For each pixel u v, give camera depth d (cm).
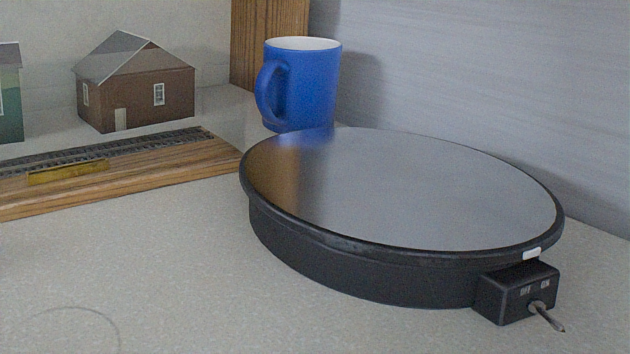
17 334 29.7
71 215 42.1
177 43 72.9
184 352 28.2
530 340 28.6
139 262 35.9
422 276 30.0
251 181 37.4
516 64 47.5
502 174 37.6
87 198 43.5
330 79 55.2
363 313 30.7
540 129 46.3
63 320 30.7
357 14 63.6
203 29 74.0
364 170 38.8
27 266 35.8
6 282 34.2
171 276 34.4
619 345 28.9
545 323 29.9
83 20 66.9
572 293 32.3
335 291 32.7
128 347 28.6
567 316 30.5
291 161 40.5
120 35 63.7
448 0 52.7
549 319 28.4
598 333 29.5
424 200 34.3
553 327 28.1
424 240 29.9
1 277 34.7
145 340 29.1
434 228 31.1
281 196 35.2
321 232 31.2
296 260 33.9
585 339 29.0
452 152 41.5
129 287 33.4
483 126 51.0
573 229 38.8
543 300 30.2
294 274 34.4
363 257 30.9
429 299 30.3
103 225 40.5
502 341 28.5
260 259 36.0
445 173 38.0
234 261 35.8
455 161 39.9
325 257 32.2
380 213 32.9
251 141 56.1
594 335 29.3
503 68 48.6
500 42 48.5
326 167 39.4
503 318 29.2
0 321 30.8
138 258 36.3
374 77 62.5
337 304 31.5
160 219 41.2
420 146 42.8
